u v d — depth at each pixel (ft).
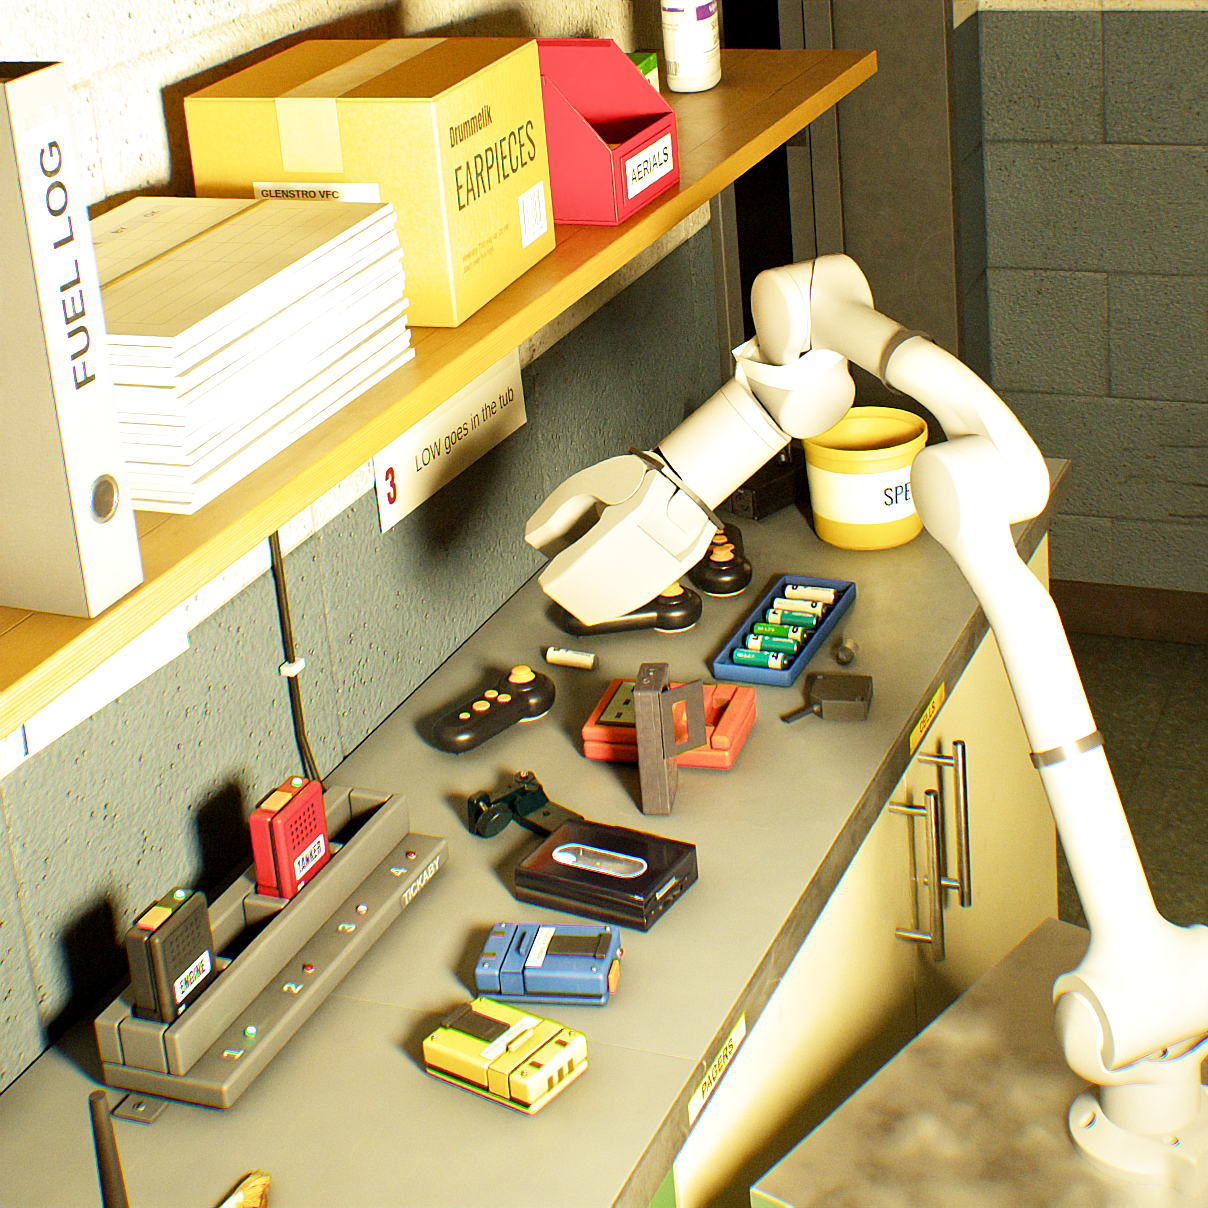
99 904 5.810
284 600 6.474
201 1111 5.348
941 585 7.677
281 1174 5.116
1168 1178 5.046
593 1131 5.172
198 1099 5.337
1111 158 12.967
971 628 7.398
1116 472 13.517
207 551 4.540
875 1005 6.946
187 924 5.409
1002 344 13.539
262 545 6.429
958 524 5.197
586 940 5.698
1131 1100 5.093
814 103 7.721
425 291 5.672
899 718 6.847
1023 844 8.599
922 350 5.387
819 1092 6.486
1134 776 12.295
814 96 7.720
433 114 5.522
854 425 8.245
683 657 7.328
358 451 5.061
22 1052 5.555
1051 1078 5.432
